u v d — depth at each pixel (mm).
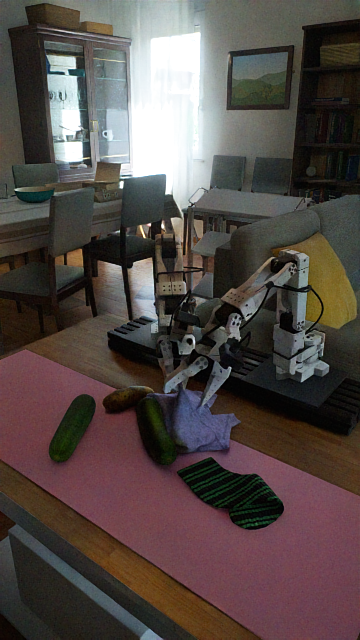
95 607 877
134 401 915
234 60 4354
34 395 971
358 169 3930
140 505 694
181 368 799
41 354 1146
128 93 4890
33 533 723
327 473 760
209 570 594
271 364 999
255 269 1836
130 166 5160
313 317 1811
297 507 690
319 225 2180
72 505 695
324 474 757
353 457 795
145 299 3633
